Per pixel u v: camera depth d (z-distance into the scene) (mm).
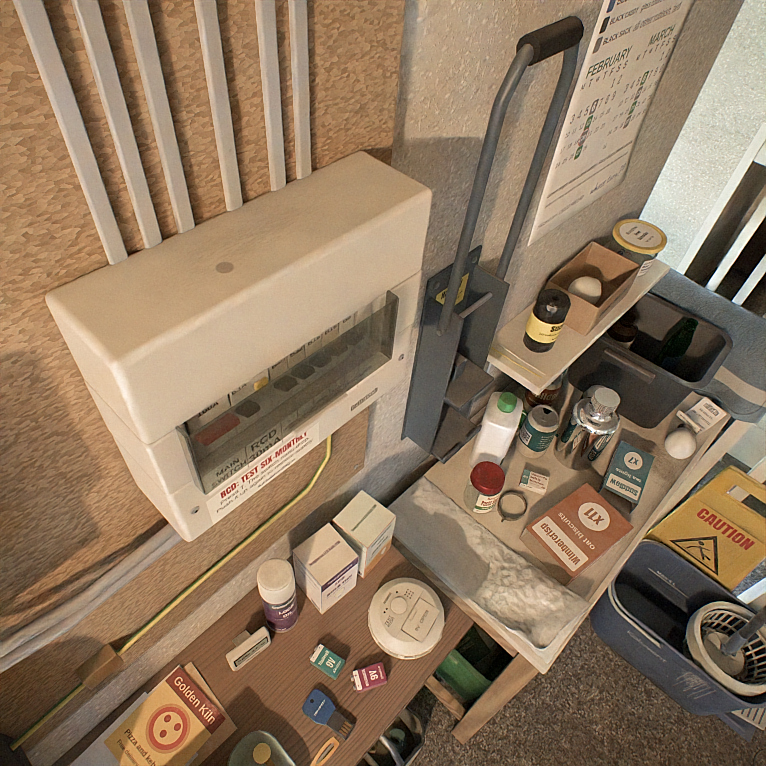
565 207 939
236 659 804
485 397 1268
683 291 1295
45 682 599
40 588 506
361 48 420
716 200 1962
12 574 471
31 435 404
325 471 813
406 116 529
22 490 427
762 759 1563
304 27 369
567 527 1075
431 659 864
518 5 556
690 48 955
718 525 1539
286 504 768
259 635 821
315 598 873
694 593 1663
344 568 828
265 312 380
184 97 343
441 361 815
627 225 1176
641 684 1660
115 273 361
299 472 753
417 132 554
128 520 542
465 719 1402
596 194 1004
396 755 1288
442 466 1198
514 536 1108
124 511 530
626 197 1175
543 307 956
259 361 406
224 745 779
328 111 432
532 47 510
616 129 915
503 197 768
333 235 400
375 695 829
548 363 1018
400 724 1545
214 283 361
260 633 822
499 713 1588
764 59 1680
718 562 1592
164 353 334
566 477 1200
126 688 789
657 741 1572
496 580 1034
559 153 812
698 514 1565
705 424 1309
